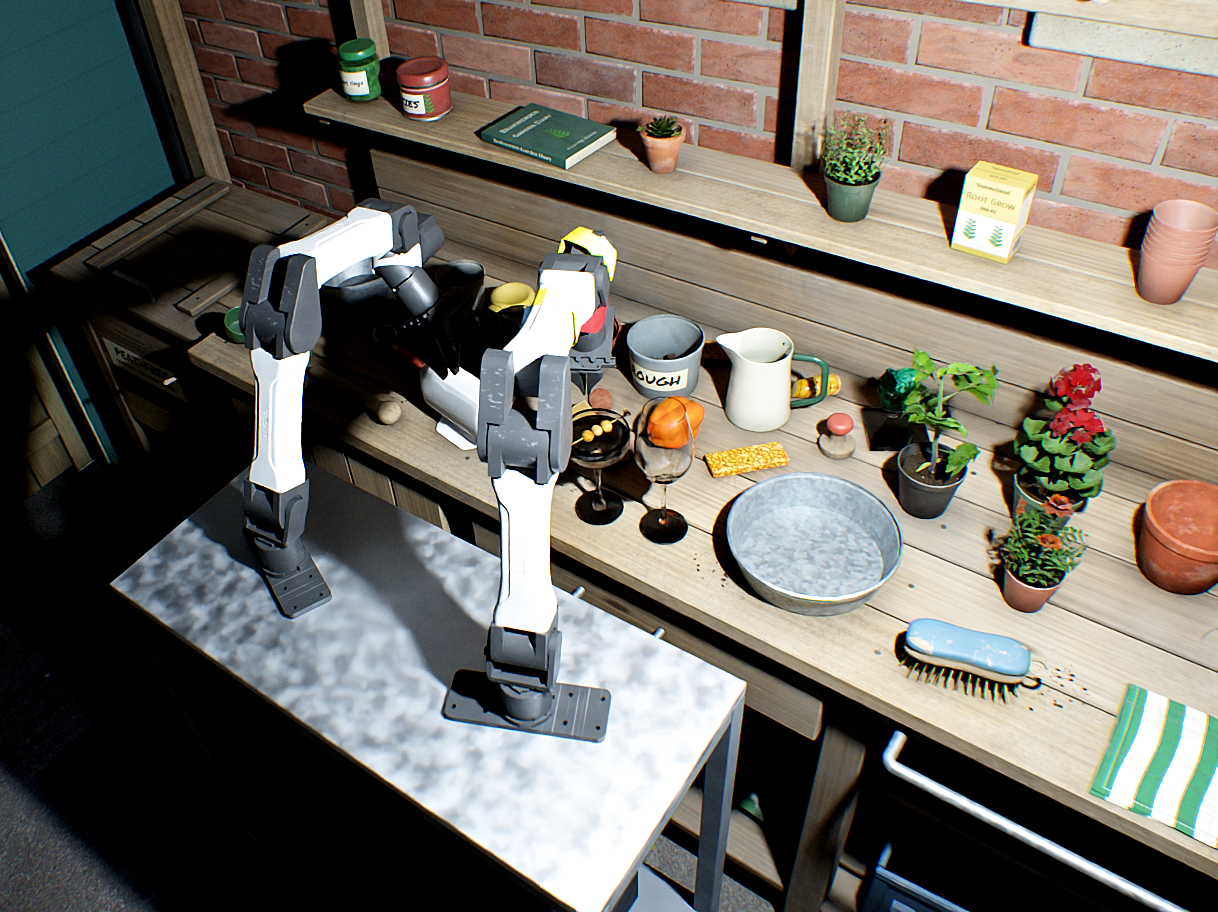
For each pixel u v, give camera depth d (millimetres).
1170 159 1257
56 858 2102
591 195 1948
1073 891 1344
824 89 1433
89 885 2048
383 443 1689
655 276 1826
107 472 3031
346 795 1793
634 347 1709
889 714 1226
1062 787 1102
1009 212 1244
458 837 1157
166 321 2126
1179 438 1362
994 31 1312
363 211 1424
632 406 1678
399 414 1706
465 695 1260
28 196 2500
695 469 1551
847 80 1481
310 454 1901
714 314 1787
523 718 1208
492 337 1871
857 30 1430
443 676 1297
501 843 1118
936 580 1336
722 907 1859
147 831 2127
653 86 1709
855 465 1513
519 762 1191
